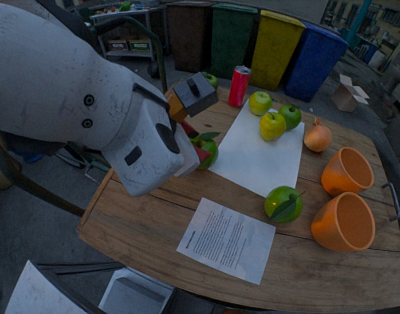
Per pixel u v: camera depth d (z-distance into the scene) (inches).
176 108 7.29
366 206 9.12
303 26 46.80
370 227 8.34
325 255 10.45
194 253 10.85
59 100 2.90
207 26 65.81
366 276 8.77
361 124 70.78
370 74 141.10
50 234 34.23
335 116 71.70
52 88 2.65
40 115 2.73
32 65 2.12
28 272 8.64
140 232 11.50
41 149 4.30
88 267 17.05
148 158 5.10
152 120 5.09
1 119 2.14
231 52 68.49
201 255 10.78
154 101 5.66
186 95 7.05
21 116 2.42
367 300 7.46
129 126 4.95
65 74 2.79
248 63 83.41
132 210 12.46
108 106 4.16
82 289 27.76
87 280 29.33
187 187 13.94
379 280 8.25
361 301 7.56
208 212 12.74
